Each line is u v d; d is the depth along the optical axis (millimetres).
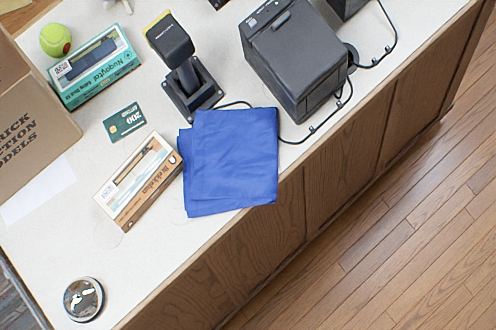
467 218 2323
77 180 1384
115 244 1355
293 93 1284
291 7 1325
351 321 2243
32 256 1349
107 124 1410
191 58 1392
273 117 1395
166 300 1520
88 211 1370
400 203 2334
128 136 1406
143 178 1345
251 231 1620
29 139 1280
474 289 2268
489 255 2295
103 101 1424
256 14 1325
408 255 2294
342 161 1772
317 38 1309
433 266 2285
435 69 1784
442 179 2354
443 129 2396
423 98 1928
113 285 1337
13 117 1199
